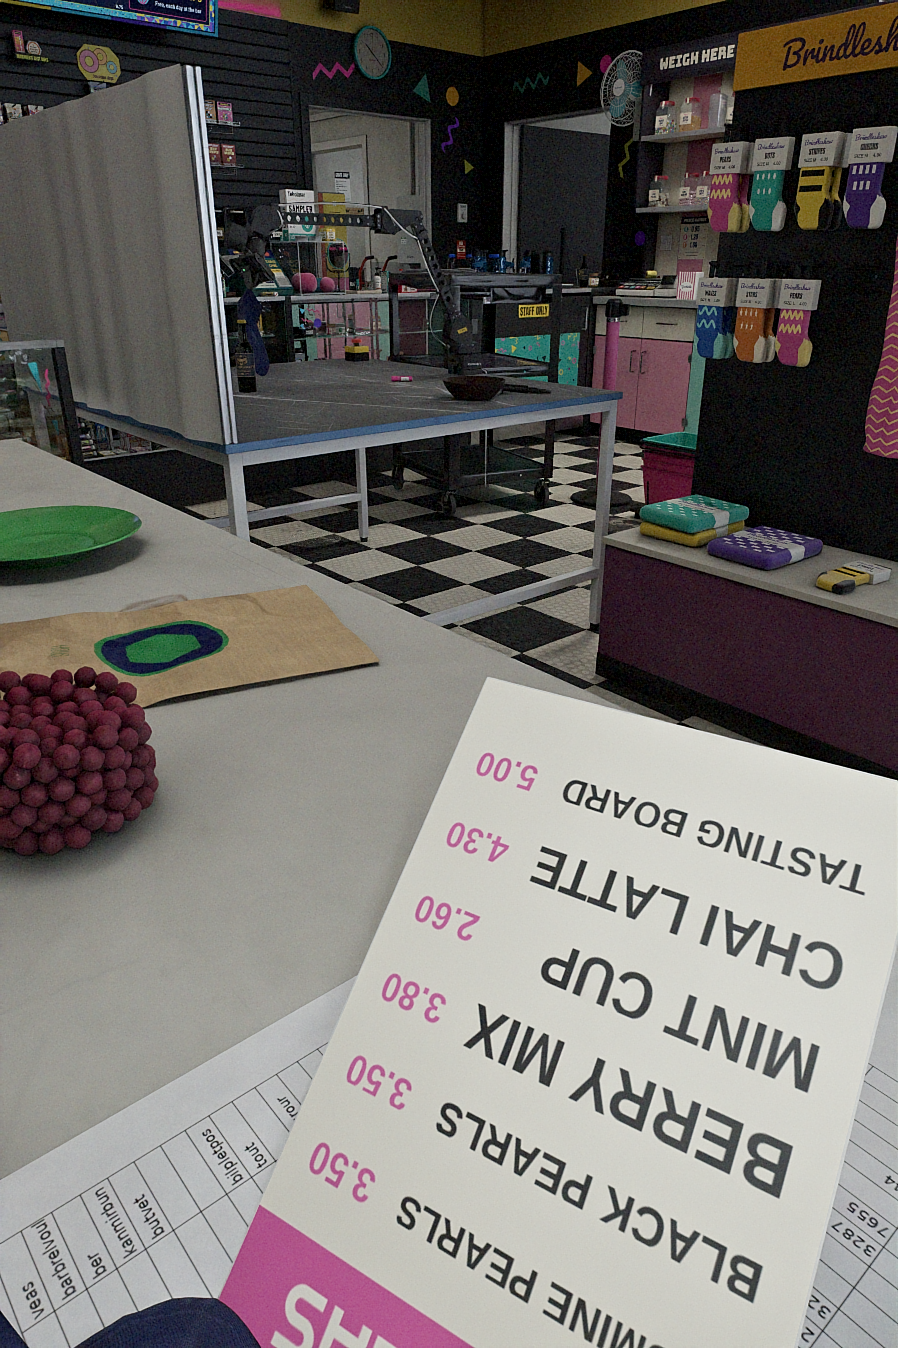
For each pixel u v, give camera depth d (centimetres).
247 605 54.2
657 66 536.7
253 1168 21.0
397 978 19.4
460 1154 17.4
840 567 222.2
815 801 18.0
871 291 213.2
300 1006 25.6
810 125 213.3
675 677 242.2
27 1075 23.4
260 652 47.7
